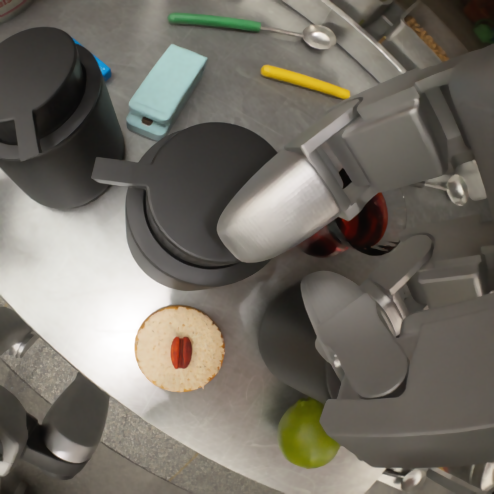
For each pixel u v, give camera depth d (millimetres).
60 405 400
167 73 239
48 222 238
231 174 134
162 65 238
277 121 296
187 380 243
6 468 262
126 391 242
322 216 84
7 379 905
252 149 137
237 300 271
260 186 84
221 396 260
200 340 248
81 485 917
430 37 315
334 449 216
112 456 971
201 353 247
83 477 926
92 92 146
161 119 235
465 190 340
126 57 265
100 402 473
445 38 301
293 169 81
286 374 218
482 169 52
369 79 335
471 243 83
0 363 905
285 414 248
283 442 231
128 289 251
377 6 261
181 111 274
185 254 128
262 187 83
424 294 97
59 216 241
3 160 136
